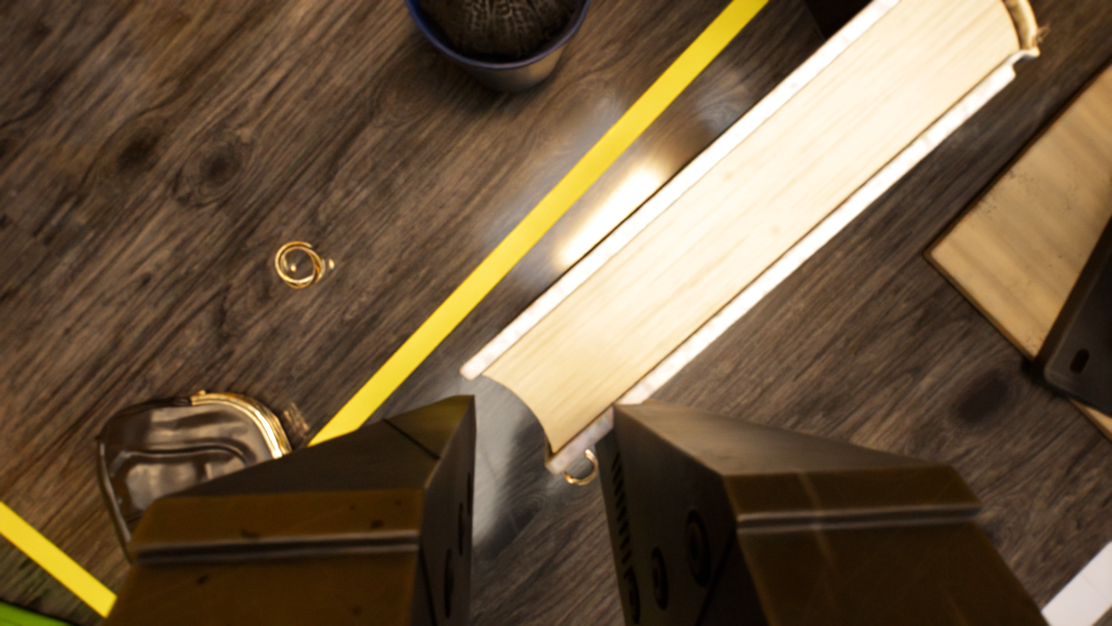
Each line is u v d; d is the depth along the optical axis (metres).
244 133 0.307
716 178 0.121
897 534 0.057
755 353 0.320
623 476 0.111
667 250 0.122
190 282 0.312
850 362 0.322
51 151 0.306
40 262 0.310
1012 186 0.307
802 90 0.120
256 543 0.052
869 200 0.119
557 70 0.308
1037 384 0.324
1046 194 0.307
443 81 0.307
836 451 0.070
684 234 0.122
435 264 0.314
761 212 0.122
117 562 0.322
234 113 0.307
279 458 0.072
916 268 0.319
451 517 0.082
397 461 0.069
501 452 0.322
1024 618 0.051
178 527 0.053
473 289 0.315
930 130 0.118
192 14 0.303
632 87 0.309
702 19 0.307
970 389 0.324
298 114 0.307
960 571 0.055
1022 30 0.119
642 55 0.308
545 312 0.119
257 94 0.306
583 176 0.312
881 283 0.319
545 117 0.309
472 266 0.314
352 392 0.318
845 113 0.120
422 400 0.319
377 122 0.308
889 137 0.121
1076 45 0.312
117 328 0.313
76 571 0.322
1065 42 0.311
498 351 0.120
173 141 0.307
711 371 0.321
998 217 0.308
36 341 0.313
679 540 0.075
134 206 0.309
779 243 0.122
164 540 0.052
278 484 0.059
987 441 0.326
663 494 0.082
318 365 0.317
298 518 0.054
